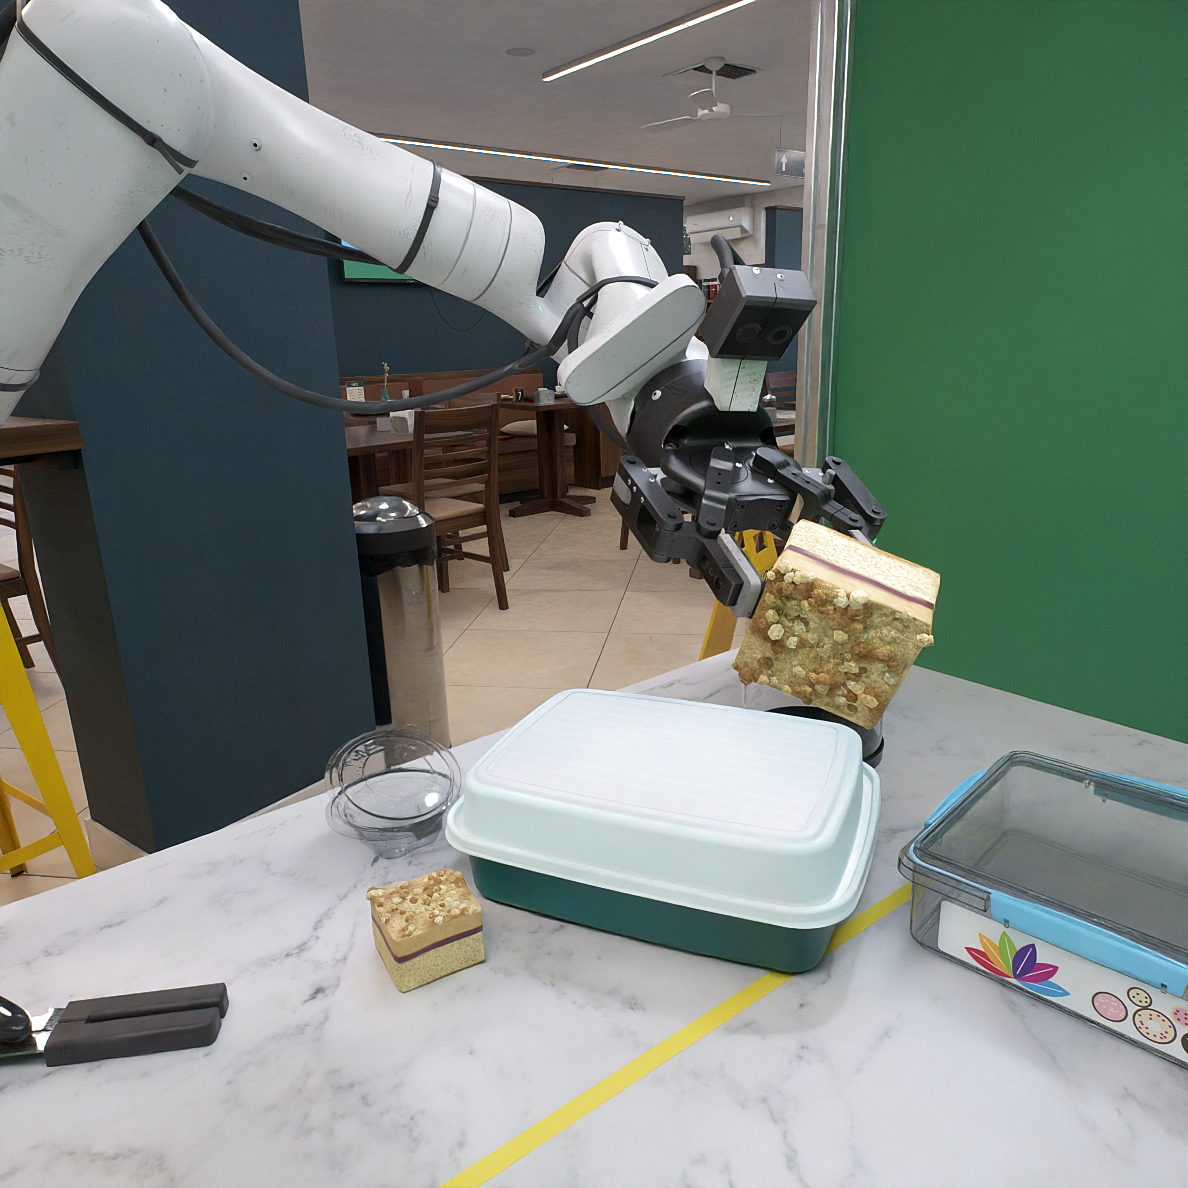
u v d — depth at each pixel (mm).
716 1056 581
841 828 648
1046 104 966
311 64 5293
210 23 1721
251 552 1958
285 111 524
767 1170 502
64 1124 547
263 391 1924
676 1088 558
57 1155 526
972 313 1073
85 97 424
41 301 473
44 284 468
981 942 632
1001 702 1105
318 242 578
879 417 1198
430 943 646
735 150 8219
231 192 1802
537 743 777
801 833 627
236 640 1960
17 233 448
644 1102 549
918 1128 526
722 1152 514
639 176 9438
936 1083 556
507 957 679
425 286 6097
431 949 648
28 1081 580
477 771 730
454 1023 616
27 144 429
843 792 686
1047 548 1059
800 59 5484
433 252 551
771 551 2869
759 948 644
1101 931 562
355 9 4433
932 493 1160
